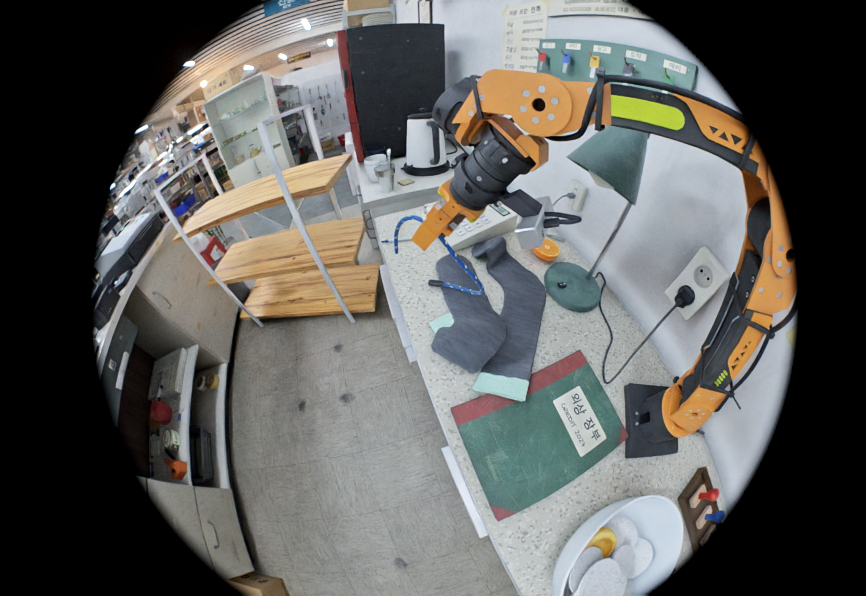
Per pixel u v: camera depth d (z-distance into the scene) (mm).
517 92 128
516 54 402
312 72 2528
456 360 367
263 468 773
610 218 425
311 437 917
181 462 402
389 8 798
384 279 636
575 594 91
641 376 348
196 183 2947
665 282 332
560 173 516
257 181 827
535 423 305
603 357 381
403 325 742
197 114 1737
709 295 217
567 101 111
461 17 452
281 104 2027
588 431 287
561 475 252
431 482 826
